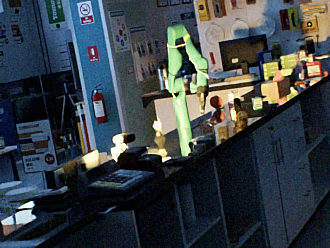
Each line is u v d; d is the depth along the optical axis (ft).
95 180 11.890
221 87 26.432
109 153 34.937
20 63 50.341
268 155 17.343
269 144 17.494
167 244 12.937
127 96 34.955
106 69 34.186
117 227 11.251
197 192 14.643
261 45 26.902
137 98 35.855
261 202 16.711
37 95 48.366
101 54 34.140
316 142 22.034
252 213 16.768
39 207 11.824
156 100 27.574
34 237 9.940
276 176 17.738
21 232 10.345
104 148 34.987
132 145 34.918
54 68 51.655
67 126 52.124
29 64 51.260
